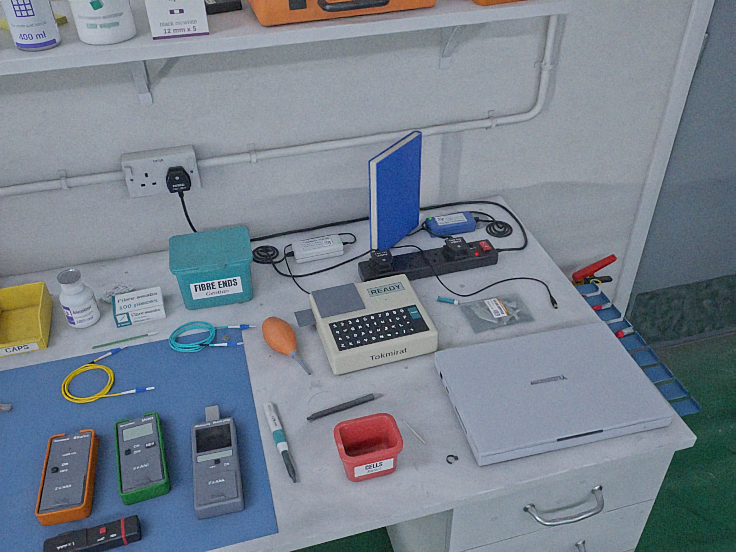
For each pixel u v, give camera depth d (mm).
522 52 1528
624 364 1226
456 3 1176
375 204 1453
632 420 1127
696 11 1570
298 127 1490
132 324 1380
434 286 1461
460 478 1085
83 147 1390
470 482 1079
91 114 1355
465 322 1370
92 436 1123
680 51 1636
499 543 1218
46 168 1395
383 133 1543
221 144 1466
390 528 1735
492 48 1503
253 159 1480
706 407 2142
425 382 1246
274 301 1430
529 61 1546
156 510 1046
